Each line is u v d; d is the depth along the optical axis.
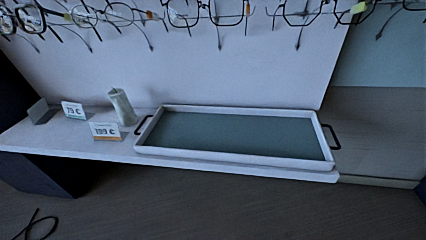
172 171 0.990
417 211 0.752
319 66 0.451
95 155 0.493
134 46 0.495
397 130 0.650
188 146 0.473
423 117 0.602
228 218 0.783
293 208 0.796
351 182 0.860
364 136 0.690
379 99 0.586
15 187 0.927
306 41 0.420
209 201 0.847
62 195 0.893
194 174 0.966
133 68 0.541
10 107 0.635
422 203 0.774
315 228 0.730
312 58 0.442
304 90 0.499
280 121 0.523
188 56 0.489
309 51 0.433
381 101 0.589
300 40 0.420
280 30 0.414
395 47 0.447
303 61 0.450
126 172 1.007
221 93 0.549
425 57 0.450
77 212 0.851
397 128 0.645
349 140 0.714
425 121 0.610
